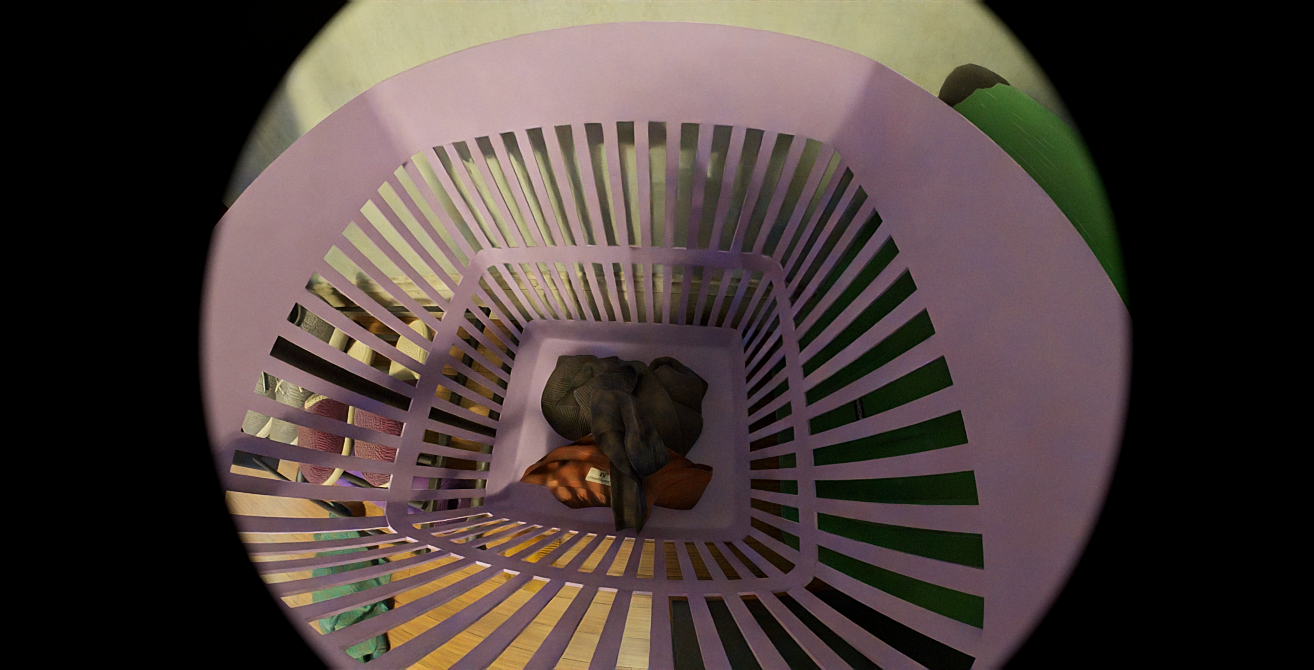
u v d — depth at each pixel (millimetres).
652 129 253
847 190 191
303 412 128
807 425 247
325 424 147
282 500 353
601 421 361
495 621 333
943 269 109
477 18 140
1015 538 56
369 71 149
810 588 370
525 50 148
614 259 365
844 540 164
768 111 190
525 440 482
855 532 204
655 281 477
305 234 122
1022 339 68
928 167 110
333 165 130
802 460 247
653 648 110
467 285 335
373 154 165
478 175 293
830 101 172
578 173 302
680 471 396
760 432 369
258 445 89
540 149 271
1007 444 70
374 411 198
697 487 414
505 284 486
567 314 574
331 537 307
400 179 279
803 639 110
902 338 185
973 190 85
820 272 240
